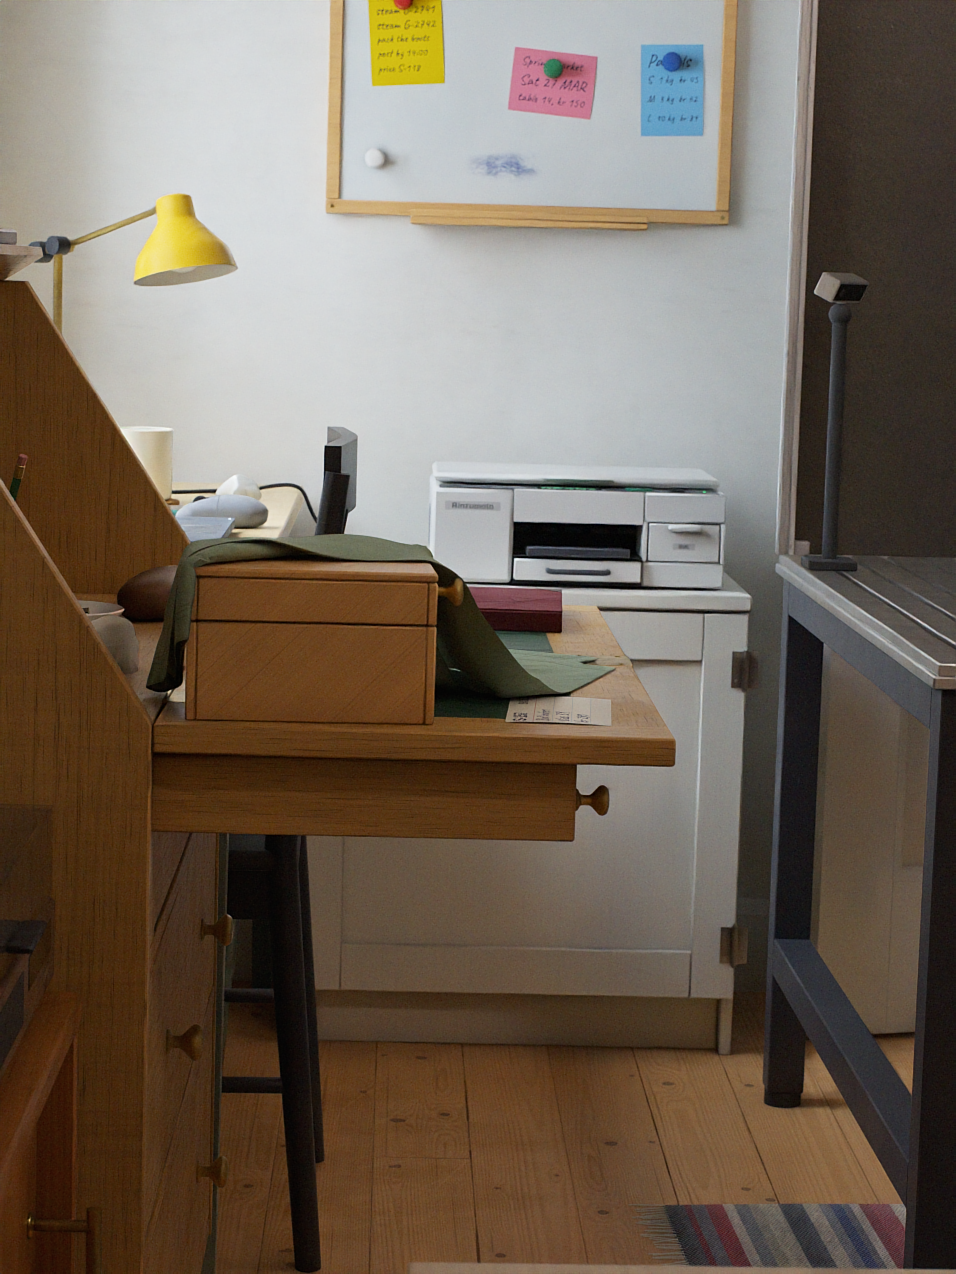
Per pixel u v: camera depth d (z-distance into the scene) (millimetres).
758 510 4169
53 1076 1773
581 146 4081
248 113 4076
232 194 4090
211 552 1978
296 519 4152
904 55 3539
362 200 4079
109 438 2708
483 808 1989
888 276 3574
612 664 2336
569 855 3837
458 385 4134
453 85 4065
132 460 2711
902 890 3977
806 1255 3089
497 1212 3208
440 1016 3902
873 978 3981
